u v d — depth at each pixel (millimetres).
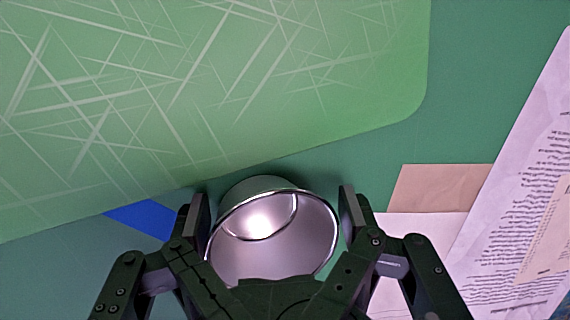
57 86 156
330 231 215
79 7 146
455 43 221
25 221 180
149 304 166
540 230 344
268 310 139
